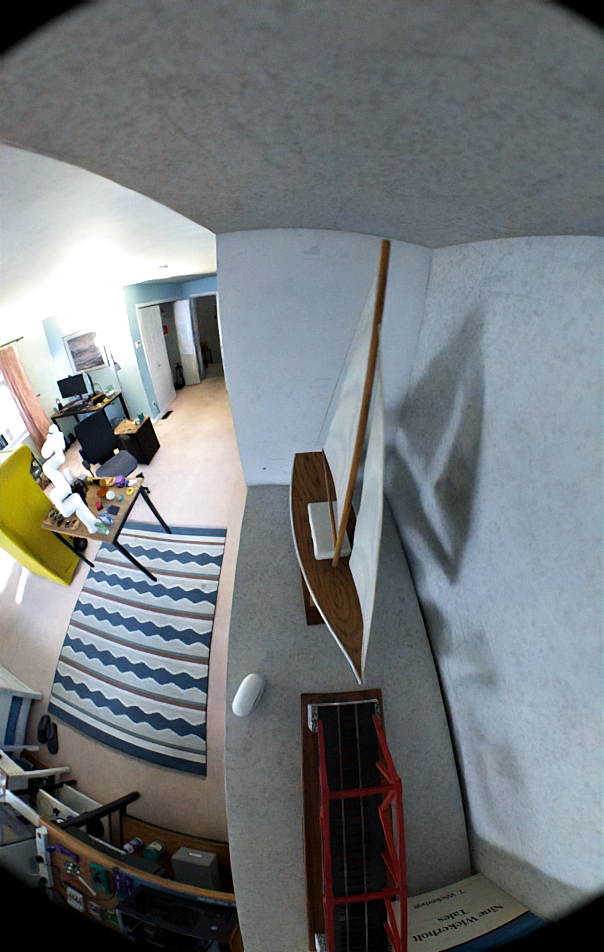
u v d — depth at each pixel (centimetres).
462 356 20.7
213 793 43.4
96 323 223.8
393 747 13.4
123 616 128.0
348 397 17.8
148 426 264.8
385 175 7.1
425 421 30.2
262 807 7.2
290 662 22.3
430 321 25.6
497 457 17.1
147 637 121.3
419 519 31.9
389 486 44.3
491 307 14.9
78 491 121.6
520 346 12.9
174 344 450.5
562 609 8.5
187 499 237.4
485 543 18.0
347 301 25.9
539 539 11.9
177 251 127.8
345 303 26.1
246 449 40.0
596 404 7.5
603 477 7.3
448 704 16.6
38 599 104.9
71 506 93.8
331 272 23.3
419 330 28.6
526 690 8.5
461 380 21.5
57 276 69.7
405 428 36.7
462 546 21.5
